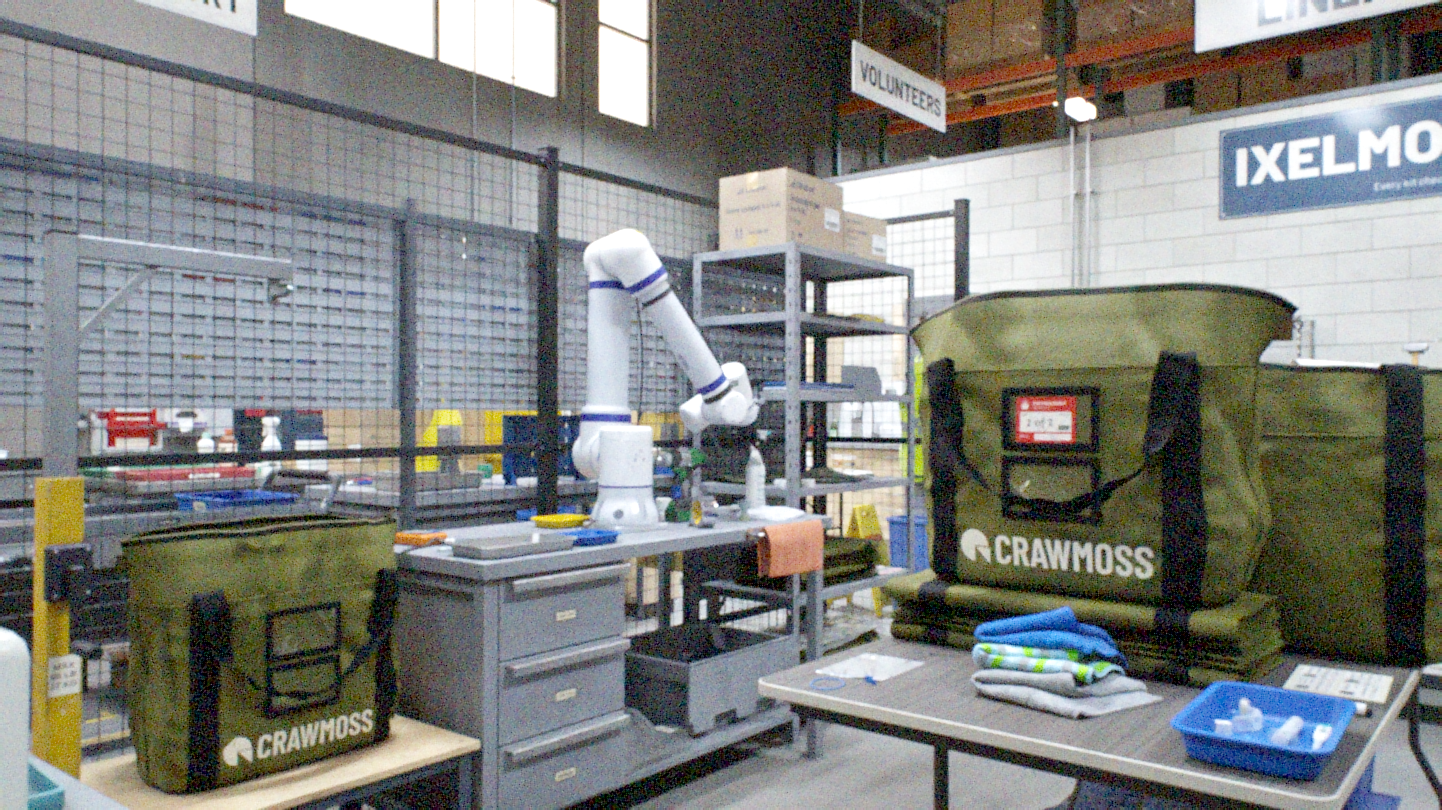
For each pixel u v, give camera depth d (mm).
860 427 9096
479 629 2403
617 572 2678
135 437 5856
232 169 6456
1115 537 1627
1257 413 1633
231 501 2776
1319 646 1731
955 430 1792
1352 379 1727
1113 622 1611
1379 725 1363
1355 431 1705
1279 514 1752
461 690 2509
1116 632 1638
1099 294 1705
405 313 3035
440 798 2558
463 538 2840
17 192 2330
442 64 7654
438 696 2566
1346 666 1677
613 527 2968
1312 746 1262
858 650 1770
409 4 7567
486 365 3312
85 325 1973
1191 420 1577
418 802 2614
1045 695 1416
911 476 4264
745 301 4356
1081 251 7894
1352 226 6790
